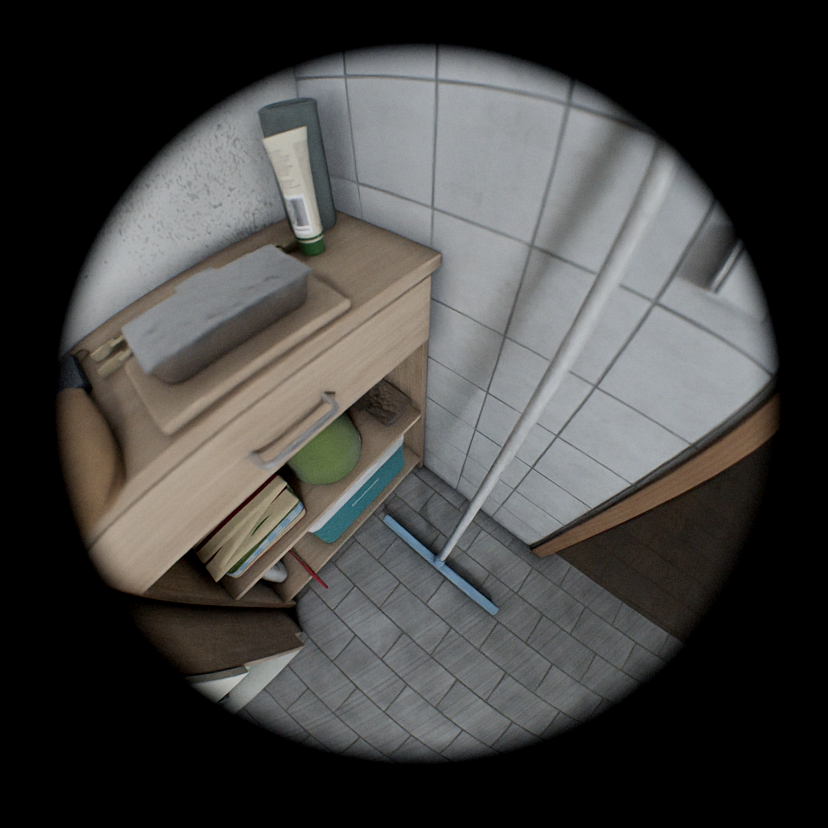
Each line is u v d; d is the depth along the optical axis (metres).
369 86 0.346
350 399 0.498
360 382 0.493
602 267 0.270
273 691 0.785
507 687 0.801
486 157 0.329
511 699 0.782
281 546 0.659
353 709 0.770
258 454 0.397
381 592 0.952
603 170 0.265
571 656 0.839
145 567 0.330
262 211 0.503
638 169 0.244
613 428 0.470
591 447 0.530
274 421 0.388
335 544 0.940
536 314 0.432
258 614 0.728
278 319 0.356
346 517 0.904
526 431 0.432
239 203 0.465
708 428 0.357
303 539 0.946
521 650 0.856
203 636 0.458
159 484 0.295
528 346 0.479
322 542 0.942
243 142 0.411
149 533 0.313
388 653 0.857
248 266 0.349
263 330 0.352
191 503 0.345
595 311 0.291
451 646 0.868
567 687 0.790
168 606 0.444
